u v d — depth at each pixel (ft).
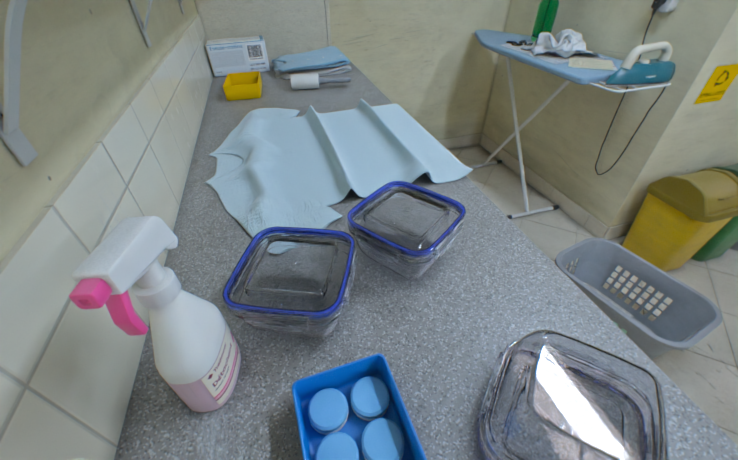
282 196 2.252
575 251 4.930
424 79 7.754
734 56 4.276
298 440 1.140
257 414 1.208
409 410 1.204
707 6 4.077
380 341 1.420
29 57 1.128
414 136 2.932
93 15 1.629
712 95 4.596
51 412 0.905
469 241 1.888
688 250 5.197
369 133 3.005
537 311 1.514
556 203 6.998
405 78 7.618
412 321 1.492
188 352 1.024
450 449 1.107
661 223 5.209
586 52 5.104
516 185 7.669
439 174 2.431
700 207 4.634
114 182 1.468
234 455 1.111
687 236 4.929
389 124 3.146
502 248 1.837
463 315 1.509
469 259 1.779
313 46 5.193
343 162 2.565
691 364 4.324
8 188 0.939
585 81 4.472
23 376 0.843
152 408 1.235
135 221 0.882
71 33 1.408
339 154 2.670
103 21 1.722
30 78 1.112
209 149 2.883
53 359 0.947
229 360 1.231
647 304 5.057
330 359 1.364
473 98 8.409
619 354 1.346
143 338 1.449
